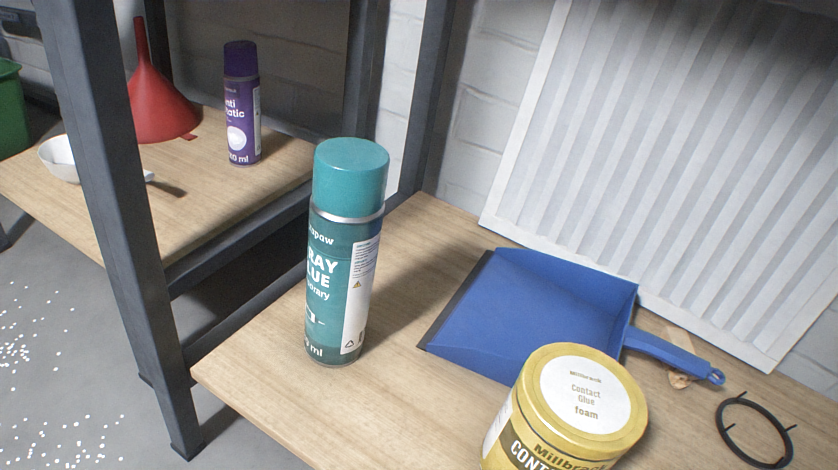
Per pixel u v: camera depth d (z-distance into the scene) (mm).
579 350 415
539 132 641
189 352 591
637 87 541
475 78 707
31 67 1552
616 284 595
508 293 642
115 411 724
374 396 534
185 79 1117
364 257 448
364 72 758
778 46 433
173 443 671
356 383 544
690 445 493
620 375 397
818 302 491
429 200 789
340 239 429
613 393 384
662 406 528
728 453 485
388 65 786
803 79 433
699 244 568
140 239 414
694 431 505
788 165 470
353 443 496
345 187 392
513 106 696
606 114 572
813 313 498
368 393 536
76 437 692
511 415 409
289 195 817
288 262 953
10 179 828
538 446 381
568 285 645
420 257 690
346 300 482
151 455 678
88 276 920
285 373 551
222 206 763
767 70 450
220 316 855
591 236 652
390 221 745
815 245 475
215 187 800
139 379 764
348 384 543
